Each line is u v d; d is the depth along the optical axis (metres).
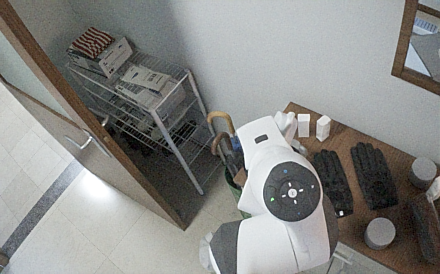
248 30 1.062
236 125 1.688
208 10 1.104
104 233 2.094
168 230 2.020
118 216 2.142
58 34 1.814
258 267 0.429
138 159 2.359
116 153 1.260
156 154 2.349
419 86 0.766
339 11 0.781
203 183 2.046
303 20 0.882
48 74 0.893
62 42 1.860
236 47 1.176
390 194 0.924
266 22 0.981
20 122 2.888
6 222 2.302
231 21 1.078
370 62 0.843
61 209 2.263
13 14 0.729
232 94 1.465
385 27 0.726
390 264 0.830
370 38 0.782
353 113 1.052
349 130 1.088
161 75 1.501
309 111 1.163
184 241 1.960
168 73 1.706
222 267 0.432
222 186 2.108
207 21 1.157
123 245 2.022
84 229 2.138
